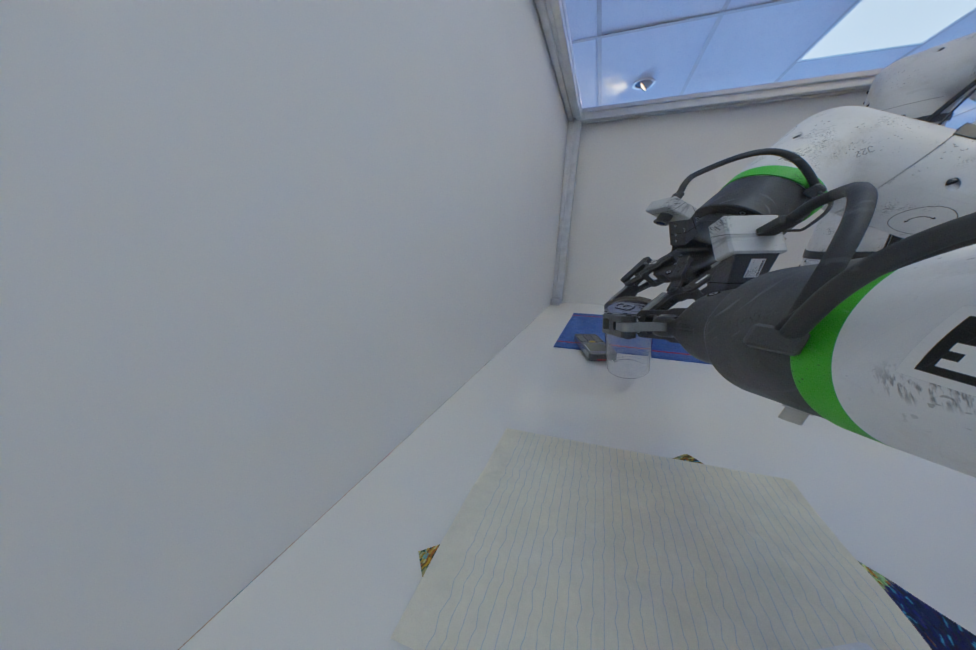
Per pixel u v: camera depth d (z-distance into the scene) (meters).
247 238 0.154
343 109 0.194
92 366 0.112
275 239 0.167
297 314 0.186
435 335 0.355
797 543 0.213
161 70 0.117
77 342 0.108
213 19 0.129
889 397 0.083
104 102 0.105
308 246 0.186
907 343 0.079
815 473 0.282
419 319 0.317
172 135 0.122
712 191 0.924
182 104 0.124
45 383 0.103
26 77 0.091
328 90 0.182
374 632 0.162
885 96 0.477
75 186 0.103
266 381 0.175
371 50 0.207
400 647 0.156
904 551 0.209
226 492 0.164
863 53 1.772
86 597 0.121
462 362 0.445
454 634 0.160
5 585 0.102
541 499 0.246
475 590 0.180
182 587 0.152
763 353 0.125
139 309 0.122
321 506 0.230
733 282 0.193
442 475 0.276
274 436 0.185
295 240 0.178
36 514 0.106
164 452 0.136
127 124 0.111
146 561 0.137
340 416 0.234
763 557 0.200
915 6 1.435
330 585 0.185
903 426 0.084
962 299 0.072
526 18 0.465
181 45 0.121
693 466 0.289
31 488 0.104
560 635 0.160
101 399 0.116
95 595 0.123
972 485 0.269
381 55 0.215
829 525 0.228
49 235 0.099
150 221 0.121
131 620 0.135
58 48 0.095
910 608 0.174
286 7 0.154
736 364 0.143
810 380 0.105
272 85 0.153
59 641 0.116
